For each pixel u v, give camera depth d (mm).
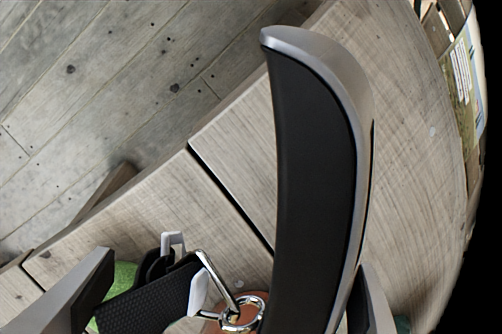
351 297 83
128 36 998
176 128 1008
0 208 1399
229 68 891
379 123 175
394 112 166
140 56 1000
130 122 1069
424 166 155
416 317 154
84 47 1068
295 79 71
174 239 122
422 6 525
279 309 82
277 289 82
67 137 1180
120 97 1062
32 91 1190
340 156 65
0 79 1232
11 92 1227
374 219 188
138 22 974
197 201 260
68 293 108
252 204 239
